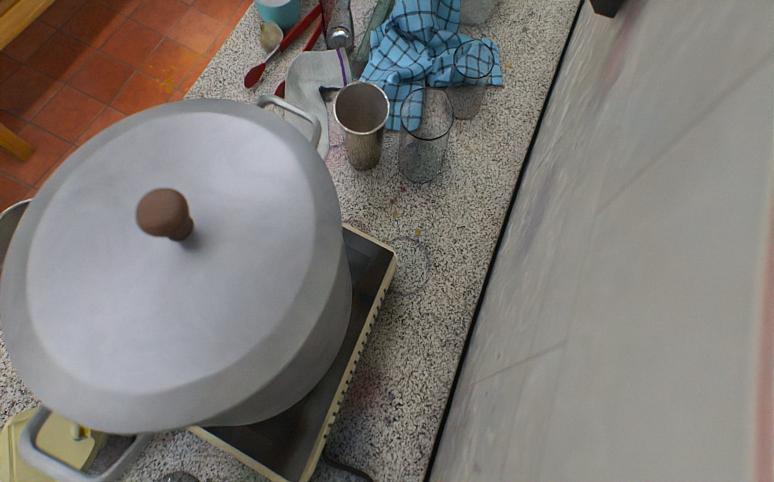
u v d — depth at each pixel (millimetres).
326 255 341
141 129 375
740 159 142
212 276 321
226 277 322
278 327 314
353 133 574
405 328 585
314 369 425
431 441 534
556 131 523
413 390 555
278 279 325
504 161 695
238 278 322
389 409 546
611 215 229
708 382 118
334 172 679
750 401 102
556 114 582
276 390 364
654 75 253
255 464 470
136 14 2001
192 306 313
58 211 344
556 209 359
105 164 360
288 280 326
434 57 771
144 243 327
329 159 688
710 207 146
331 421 489
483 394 377
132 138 371
